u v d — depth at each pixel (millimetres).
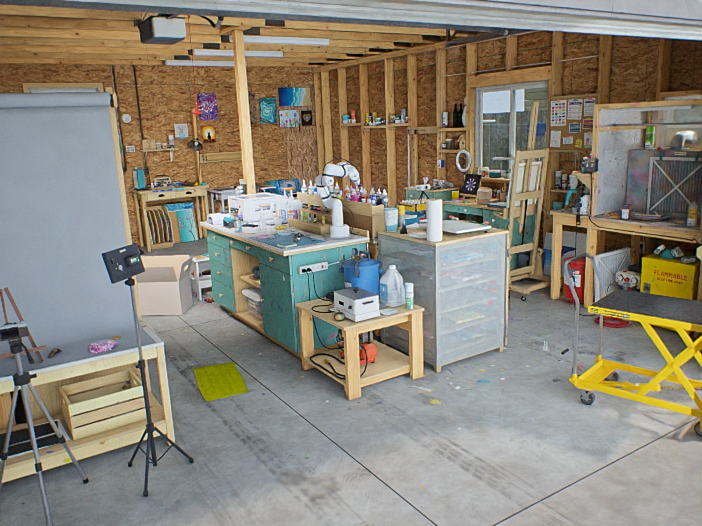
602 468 3032
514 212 5911
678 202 5073
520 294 6011
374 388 4037
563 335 4850
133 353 3221
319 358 4331
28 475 3180
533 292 6059
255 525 2702
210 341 5066
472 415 3613
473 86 7353
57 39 6591
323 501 2852
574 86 6324
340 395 3955
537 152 5781
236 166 10068
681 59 5361
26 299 3301
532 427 3444
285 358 4625
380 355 4337
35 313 3337
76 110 3269
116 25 5775
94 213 3408
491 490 2880
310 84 10531
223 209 9457
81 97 3206
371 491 2913
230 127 9895
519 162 5779
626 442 3245
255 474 3098
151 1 1679
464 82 7665
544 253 6484
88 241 3417
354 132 9980
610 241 6257
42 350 3232
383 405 3790
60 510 2872
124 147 9070
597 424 3445
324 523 2695
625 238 6106
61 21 5524
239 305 5471
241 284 5445
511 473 3010
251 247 4868
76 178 3329
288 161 10563
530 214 6047
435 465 3108
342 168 4557
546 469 3031
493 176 7233
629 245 6081
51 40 6562
